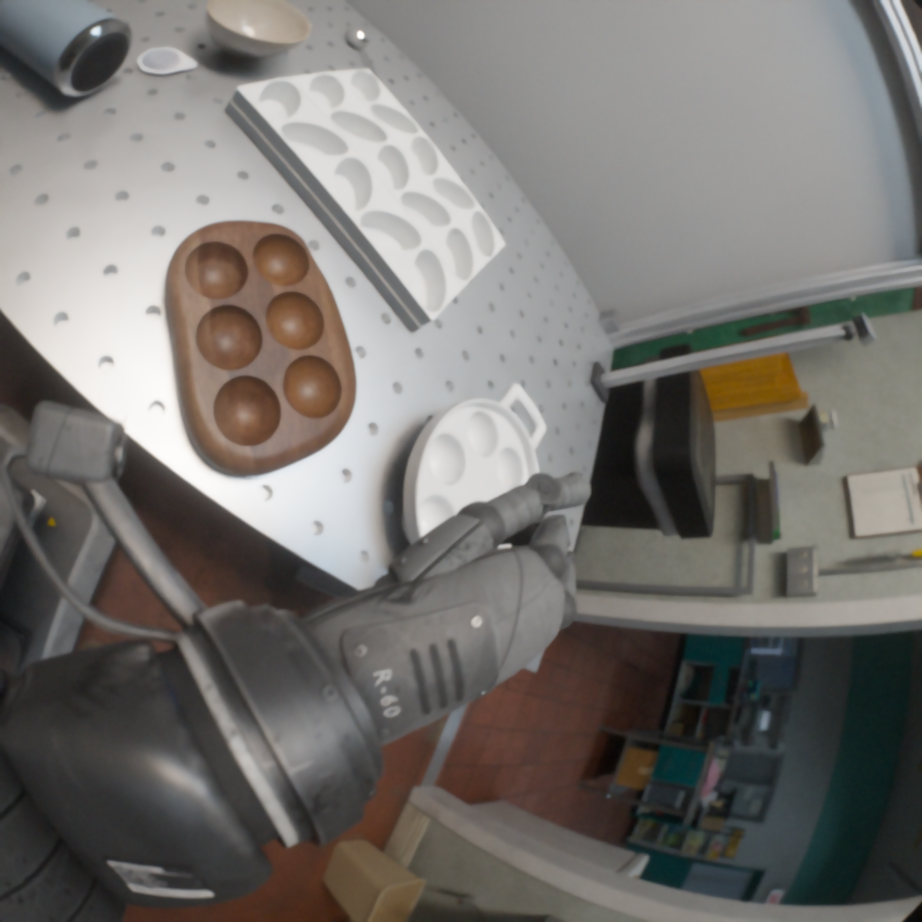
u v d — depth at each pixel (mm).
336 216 308
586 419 652
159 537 772
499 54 401
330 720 62
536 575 110
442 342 417
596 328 748
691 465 622
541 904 620
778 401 1079
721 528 1098
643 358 1221
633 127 435
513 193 589
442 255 385
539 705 1791
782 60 209
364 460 333
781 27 162
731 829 2296
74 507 478
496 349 486
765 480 1060
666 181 488
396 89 409
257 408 253
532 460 428
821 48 147
